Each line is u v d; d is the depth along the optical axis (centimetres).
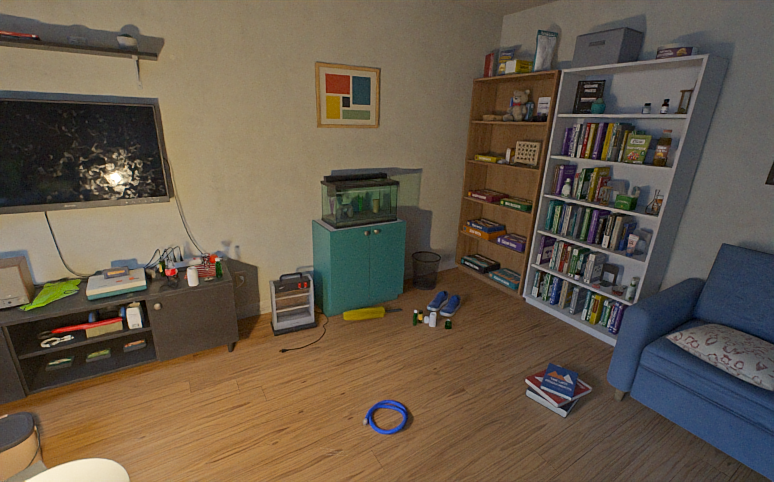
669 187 200.3
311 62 238.2
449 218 346.5
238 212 241.4
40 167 176.4
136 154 195.0
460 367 218.1
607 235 239.9
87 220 199.9
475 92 311.1
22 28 166.6
